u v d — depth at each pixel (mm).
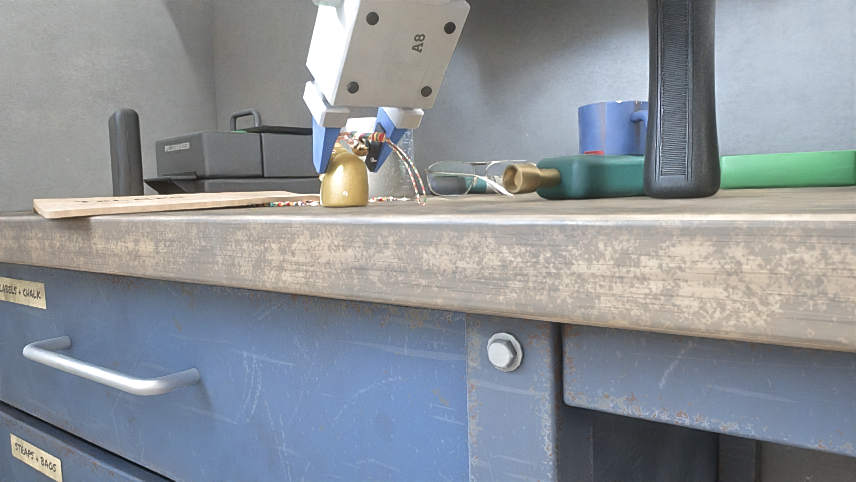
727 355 197
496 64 870
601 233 182
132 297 430
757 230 157
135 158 636
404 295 228
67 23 1016
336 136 335
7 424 595
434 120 941
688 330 170
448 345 273
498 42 865
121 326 443
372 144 367
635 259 177
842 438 180
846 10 626
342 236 244
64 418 515
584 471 255
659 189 302
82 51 1037
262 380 352
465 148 912
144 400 433
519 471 240
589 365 225
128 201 496
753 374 193
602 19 776
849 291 147
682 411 207
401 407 292
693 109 293
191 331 391
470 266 210
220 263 293
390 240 230
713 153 294
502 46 862
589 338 224
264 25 1148
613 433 401
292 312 332
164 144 763
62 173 1016
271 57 1144
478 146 899
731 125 700
